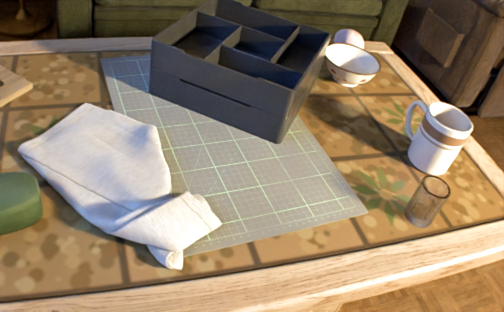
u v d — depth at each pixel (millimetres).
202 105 719
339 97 855
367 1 1981
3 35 2009
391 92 911
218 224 557
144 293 481
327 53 898
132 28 1761
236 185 628
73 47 818
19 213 487
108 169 580
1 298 438
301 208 619
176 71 698
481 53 1862
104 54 819
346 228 610
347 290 538
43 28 2076
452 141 677
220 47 723
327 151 726
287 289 521
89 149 610
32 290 454
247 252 551
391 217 642
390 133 800
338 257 570
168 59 690
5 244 488
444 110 730
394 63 1014
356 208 638
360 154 737
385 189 685
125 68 791
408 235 621
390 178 706
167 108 727
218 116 720
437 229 640
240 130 719
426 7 2149
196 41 796
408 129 765
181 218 526
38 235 507
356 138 768
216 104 707
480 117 2263
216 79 679
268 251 558
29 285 458
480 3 1828
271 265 545
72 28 1658
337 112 816
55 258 490
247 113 695
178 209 531
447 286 1394
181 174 624
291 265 548
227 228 569
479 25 1840
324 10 1943
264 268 540
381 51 1050
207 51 776
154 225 503
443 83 2097
